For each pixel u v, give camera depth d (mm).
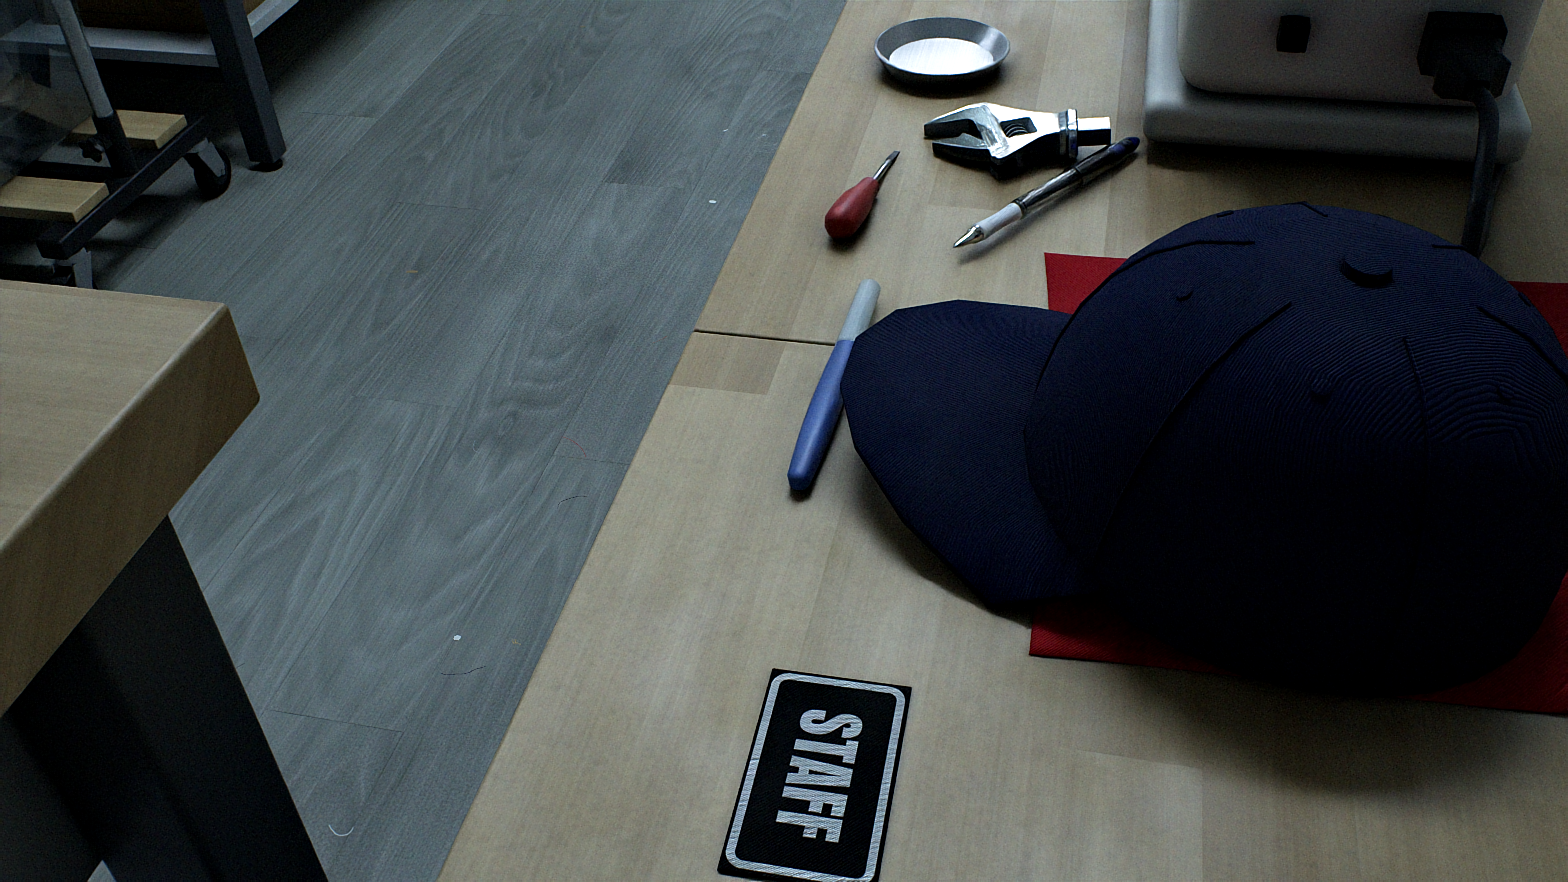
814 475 513
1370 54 635
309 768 1355
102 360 334
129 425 320
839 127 729
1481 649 419
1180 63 671
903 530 495
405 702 1414
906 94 754
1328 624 407
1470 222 545
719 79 2477
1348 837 393
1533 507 399
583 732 432
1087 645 449
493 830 406
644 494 515
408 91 2488
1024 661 447
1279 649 417
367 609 1516
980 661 447
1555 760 410
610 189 2193
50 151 2364
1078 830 398
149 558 357
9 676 292
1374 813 399
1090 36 801
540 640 1471
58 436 313
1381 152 664
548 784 417
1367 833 394
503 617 1498
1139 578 431
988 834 398
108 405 321
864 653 452
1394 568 396
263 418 1781
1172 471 413
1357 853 389
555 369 1836
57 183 1959
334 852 1282
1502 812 397
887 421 500
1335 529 394
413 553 1580
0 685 290
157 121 2094
